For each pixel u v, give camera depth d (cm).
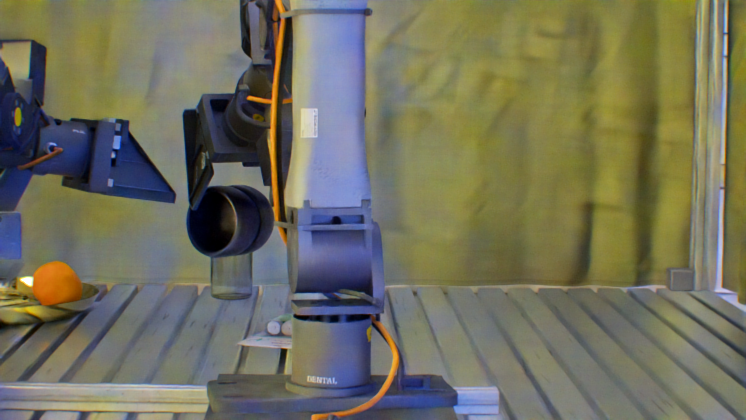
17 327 160.9
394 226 193.9
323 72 115.2
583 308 181.7
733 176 190.0
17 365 141.2
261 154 142.9
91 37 191.4
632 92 192.3
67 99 191.2
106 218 193.1
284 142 141.8
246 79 147.3
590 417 123.7
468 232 193.9
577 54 191.8
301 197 115.1
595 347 153.9
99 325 163.1
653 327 165.5
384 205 192.9
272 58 137.7
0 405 123.2
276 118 120.4
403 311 174.9
